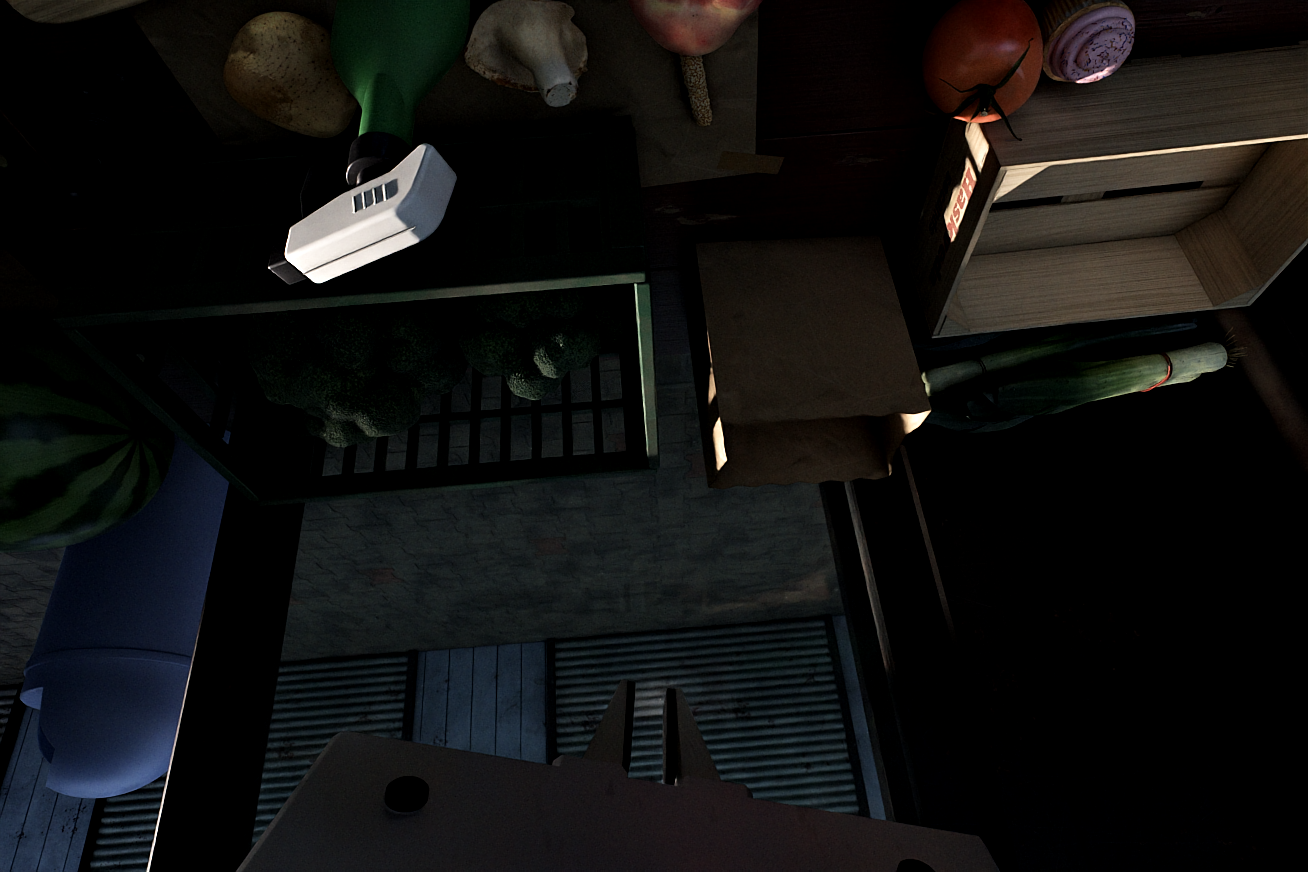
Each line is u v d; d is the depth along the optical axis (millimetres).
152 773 2181
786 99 629
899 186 719
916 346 850
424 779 120
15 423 625
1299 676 760
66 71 565
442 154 616
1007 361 812
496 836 111
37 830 4561
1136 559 860
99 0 486
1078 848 699
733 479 773
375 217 376
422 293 539
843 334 708
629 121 615
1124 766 758
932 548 843
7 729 4801
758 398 674
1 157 558
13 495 633
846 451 791
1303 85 593
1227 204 756
